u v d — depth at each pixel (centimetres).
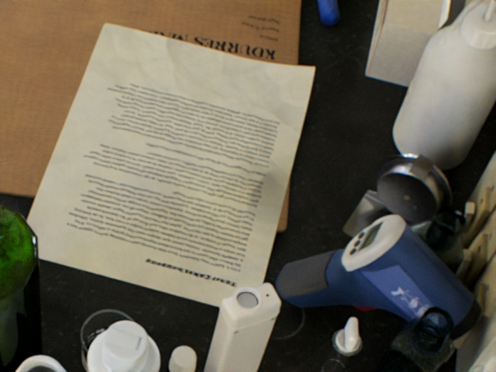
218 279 92.0
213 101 100.4
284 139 98.7
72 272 91.8
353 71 103.7
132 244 93.2
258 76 101.9
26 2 105.5
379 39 98.9
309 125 100.3
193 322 90.0
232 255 93.0
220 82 101.4
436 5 98.1
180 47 103.0
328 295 86.2
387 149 99.4
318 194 96.6
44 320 89.6
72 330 89.3
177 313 90.4
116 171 96.2
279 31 104.9
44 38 103.2
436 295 79.8
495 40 85.7
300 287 87.6
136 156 97.1
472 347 84.8
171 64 102.0
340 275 84.0
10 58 102.0
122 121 98.9
